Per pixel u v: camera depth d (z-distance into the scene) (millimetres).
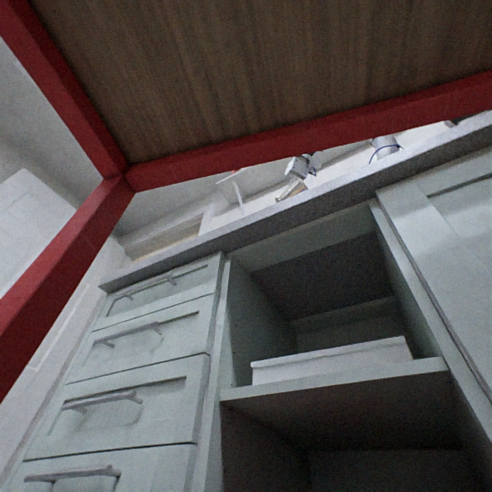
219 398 470
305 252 687
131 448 468
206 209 2104
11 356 242
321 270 760
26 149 2139
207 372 499
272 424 556
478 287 355
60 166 2225
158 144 438
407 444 608
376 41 336
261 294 809
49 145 2105
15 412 1417
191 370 501
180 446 415
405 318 722
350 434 580
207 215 2027
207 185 2288
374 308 844
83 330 1884
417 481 605
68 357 1744
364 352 456
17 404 1433
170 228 2225
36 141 2089
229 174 2208
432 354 450
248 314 686
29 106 1916
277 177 1808
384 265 735
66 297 302
